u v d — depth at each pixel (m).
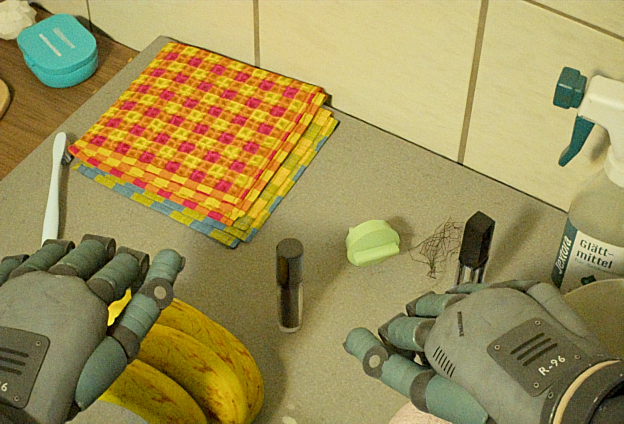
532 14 0.764
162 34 1.017
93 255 0.577
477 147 0.886
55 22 1.030
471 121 0.871
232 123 0.905
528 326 0.517
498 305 0.535
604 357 0.473
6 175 0.938
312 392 0.753
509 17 0.778
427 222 0.854
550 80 0.795
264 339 0.781
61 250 0.589
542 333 0.512
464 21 0.804
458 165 0.895
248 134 0.897
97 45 1.051
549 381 0.489
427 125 0.902
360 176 0.885
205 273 0.820
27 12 1.046
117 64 1.033
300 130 0.904
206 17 0.966
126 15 1.028
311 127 0.914
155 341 0.688
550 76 0.793
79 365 0.521
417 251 0.835
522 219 0.857
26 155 0.954
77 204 0.863
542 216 0.860
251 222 0.847
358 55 0.892
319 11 0.882
